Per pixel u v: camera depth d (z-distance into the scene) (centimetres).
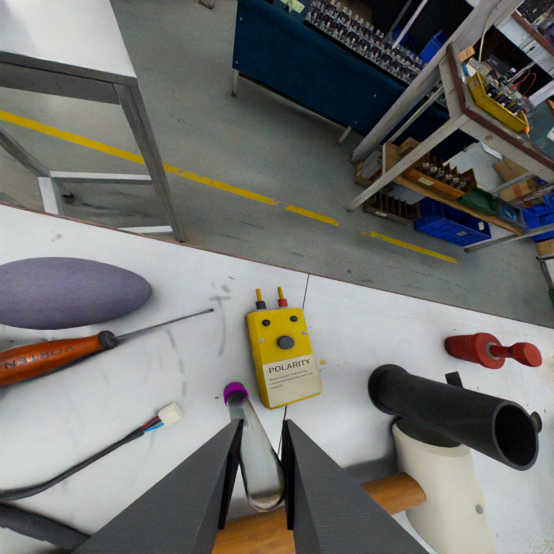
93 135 98.7
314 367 16.3
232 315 17.7
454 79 85.6
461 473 14.4
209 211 107.3
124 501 12.2
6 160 83.1
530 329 33.3
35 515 10.8
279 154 138.9
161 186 57.0
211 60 145.2
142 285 13.0
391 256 145.4
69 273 10.3
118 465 12.5
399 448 17.0
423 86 110.7
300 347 16.5
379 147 186.9
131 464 12.7
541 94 189.9
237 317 17.8
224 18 166.9
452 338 25.0
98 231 16.2
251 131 136.6
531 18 203.0
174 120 117.9
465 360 23.7
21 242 14.3
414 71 131.2
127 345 14.5
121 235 16.7
